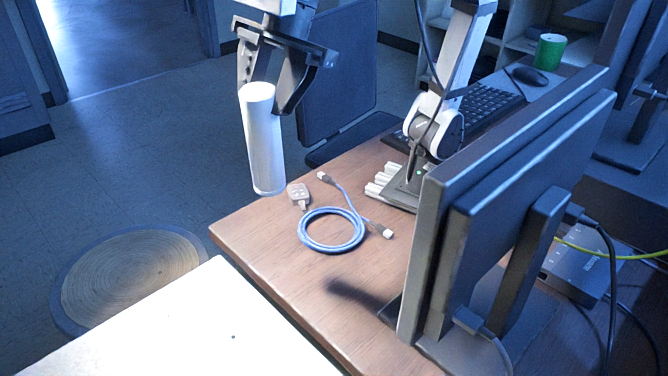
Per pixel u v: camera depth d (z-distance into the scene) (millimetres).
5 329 1508
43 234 1876
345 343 629
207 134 2529
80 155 2355
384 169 970
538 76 1283
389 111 2753
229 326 652
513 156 440
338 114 1601
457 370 585
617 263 712
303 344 628
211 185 2148
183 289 706
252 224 828
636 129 820
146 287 960
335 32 1445
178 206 2022
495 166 426
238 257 766
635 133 824
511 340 621
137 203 2039
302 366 602
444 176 374
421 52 2835
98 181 2173
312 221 835
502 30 2428
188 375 591
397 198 848
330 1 3281
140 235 1089
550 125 492
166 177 2199
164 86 3036
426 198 385
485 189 396
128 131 2555
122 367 601
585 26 2541
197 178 2193
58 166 2274
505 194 409
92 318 897
